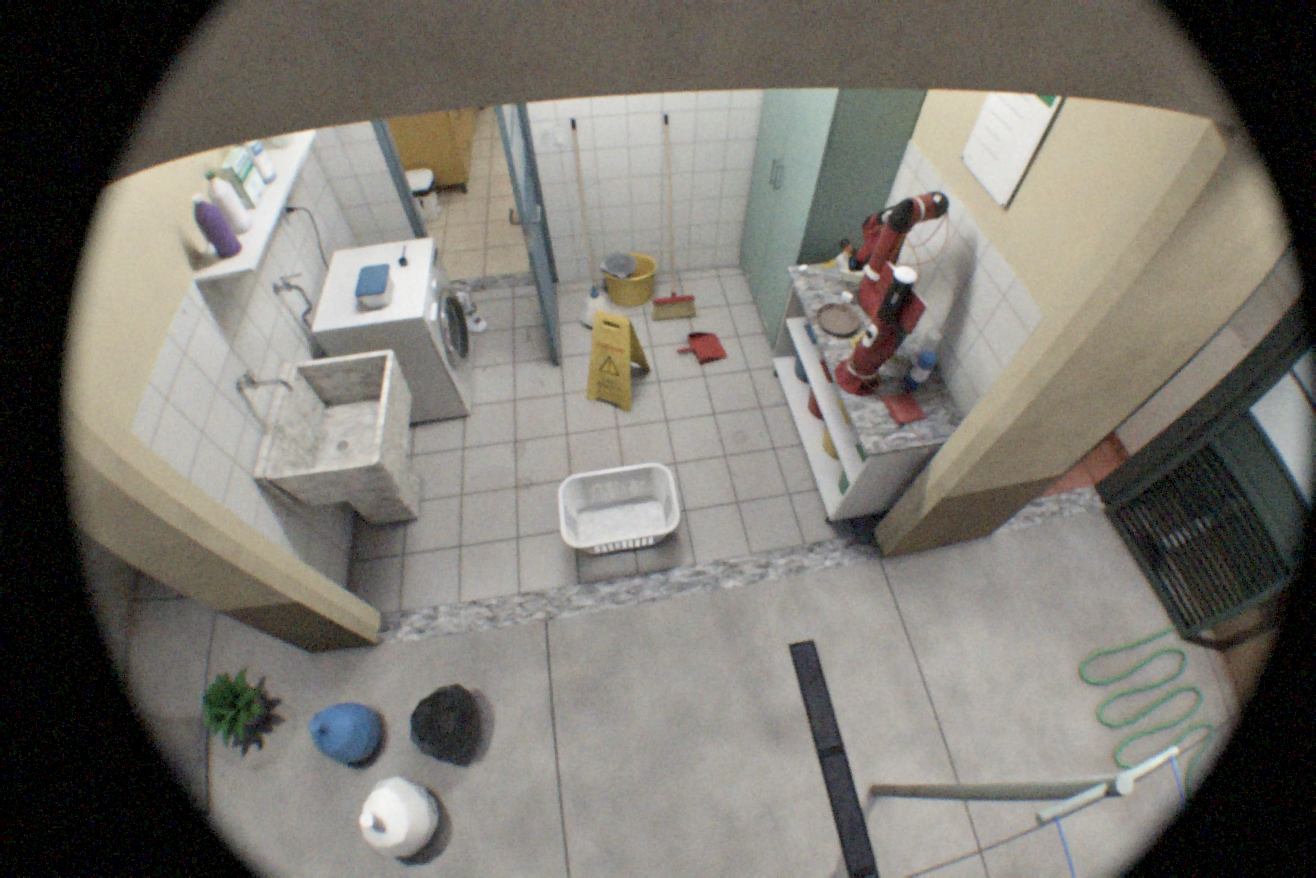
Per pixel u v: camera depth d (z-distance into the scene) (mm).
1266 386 2019
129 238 1424
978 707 2461
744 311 3851
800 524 2962
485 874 2013
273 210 1975
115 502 1193
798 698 2473
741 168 3439
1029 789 1226
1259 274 1348
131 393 1422
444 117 3914
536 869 2039
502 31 613
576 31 631
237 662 2389
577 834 2125
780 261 3182
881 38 701
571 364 3514
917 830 2167
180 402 1645
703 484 3072
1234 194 1055
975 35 712
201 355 1779
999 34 714
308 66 587
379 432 2175
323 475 2090
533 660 2515
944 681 2529
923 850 2121
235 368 1980
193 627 2455
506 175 4667
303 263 2602
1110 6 682
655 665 2531
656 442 3213
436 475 3027
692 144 3241
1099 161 1491
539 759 2280
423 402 3066
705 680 2503
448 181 4347
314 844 1995
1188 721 2385
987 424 1927
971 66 752
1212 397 2341
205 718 2006
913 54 726
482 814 2141
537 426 3239
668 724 2390
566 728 2359
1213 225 1137
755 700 2462
